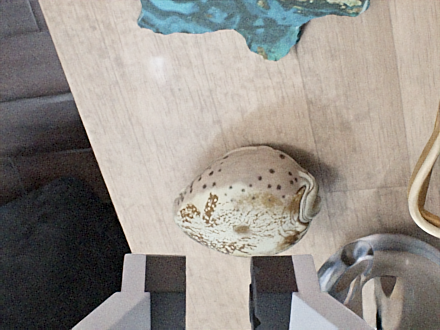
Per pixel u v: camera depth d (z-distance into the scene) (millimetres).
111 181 453
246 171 404
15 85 1612
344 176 428
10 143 1699
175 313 203
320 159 424
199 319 506
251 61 397
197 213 413
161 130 428
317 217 447
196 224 416
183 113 420
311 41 386
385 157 418
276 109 411
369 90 397
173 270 207
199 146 430
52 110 1635
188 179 444
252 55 395
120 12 391
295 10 371
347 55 388
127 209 463
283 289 202
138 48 402
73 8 394
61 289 1511
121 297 197
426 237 444
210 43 394
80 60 410
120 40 400
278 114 412
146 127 428
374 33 379
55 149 1691
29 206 1687
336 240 454
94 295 1585
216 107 415
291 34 378
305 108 408
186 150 433
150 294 200
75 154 1691
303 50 389
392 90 395
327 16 377
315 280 205
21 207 1709
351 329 188
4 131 1683
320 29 382
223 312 500
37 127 1665
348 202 438
